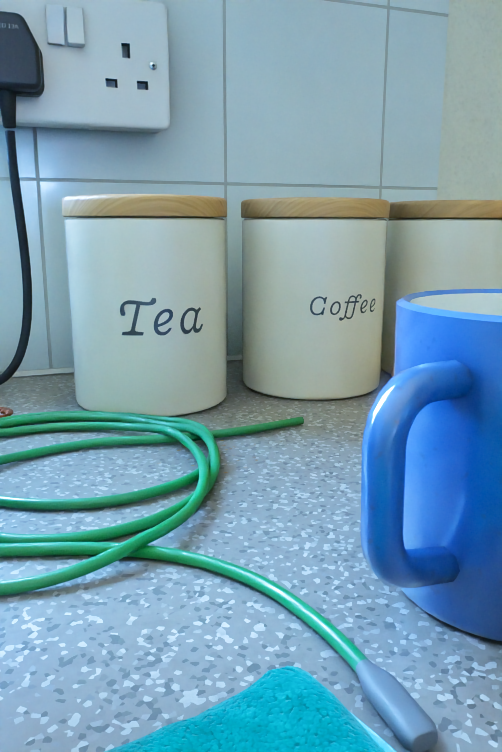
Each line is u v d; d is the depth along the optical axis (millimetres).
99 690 173
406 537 208
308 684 152
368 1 561
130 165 520
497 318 171
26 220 501
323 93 564
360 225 431
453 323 178
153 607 210
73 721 162
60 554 241
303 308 437
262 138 553
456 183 640
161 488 292
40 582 216
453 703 168
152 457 343
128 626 200
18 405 440
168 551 236
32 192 498
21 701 169
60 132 496
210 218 406
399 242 498
